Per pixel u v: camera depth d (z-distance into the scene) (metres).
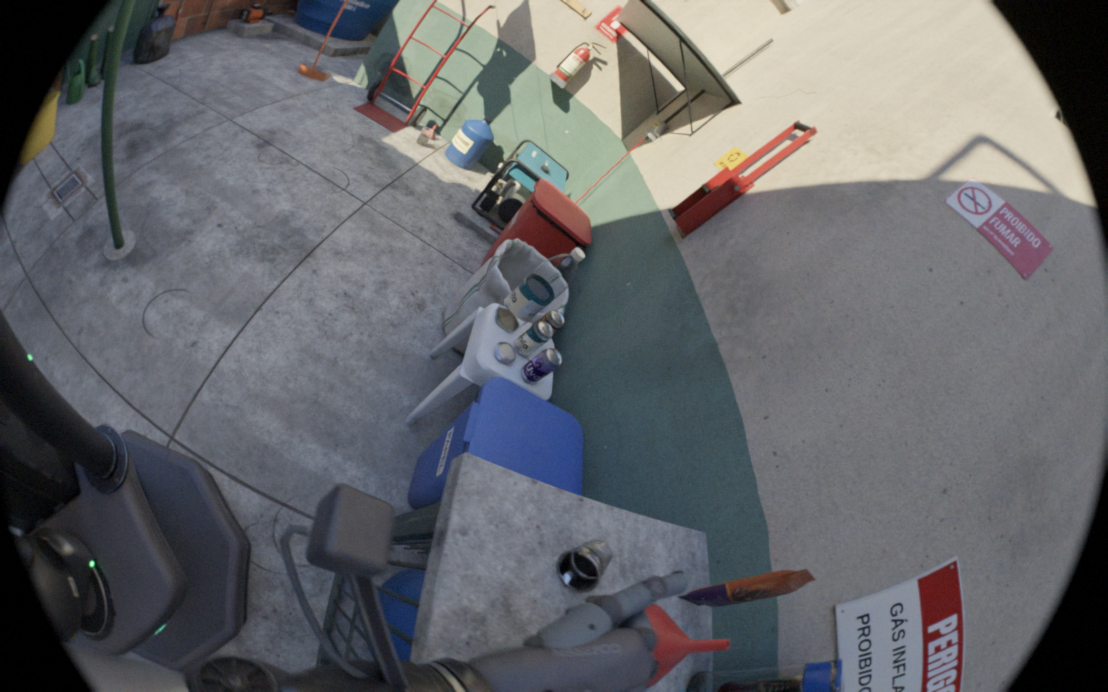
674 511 0.612
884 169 0.473
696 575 0.451
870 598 0.241
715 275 0.852
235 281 0.848
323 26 1.691
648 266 1.147
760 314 0.674
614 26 1.618
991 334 0.211
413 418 1.095
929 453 0.270
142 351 0.513
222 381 0.711
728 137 1.115
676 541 0.461
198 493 0.407
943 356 0.294
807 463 0.446
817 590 0.319
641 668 0.121
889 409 0.358
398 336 1.268
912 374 0.339
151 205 0.598
